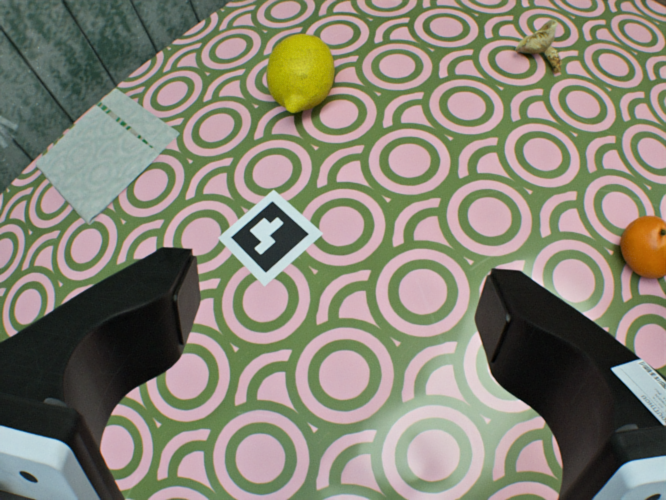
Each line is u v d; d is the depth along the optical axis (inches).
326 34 22.55
